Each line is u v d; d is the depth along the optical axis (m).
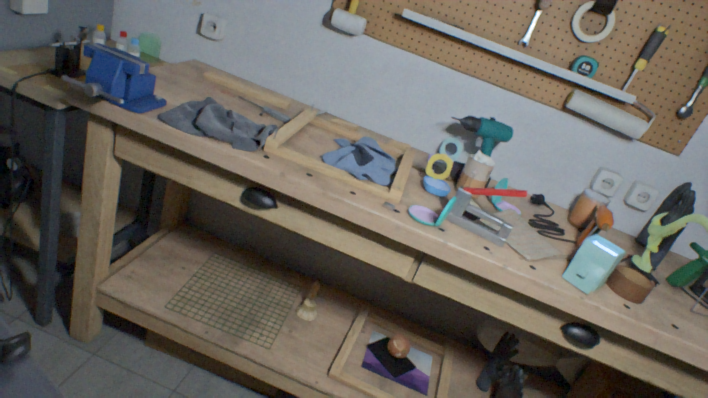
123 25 1.826
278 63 1.744
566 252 1.359
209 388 1.680
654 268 1.450
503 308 1.268
